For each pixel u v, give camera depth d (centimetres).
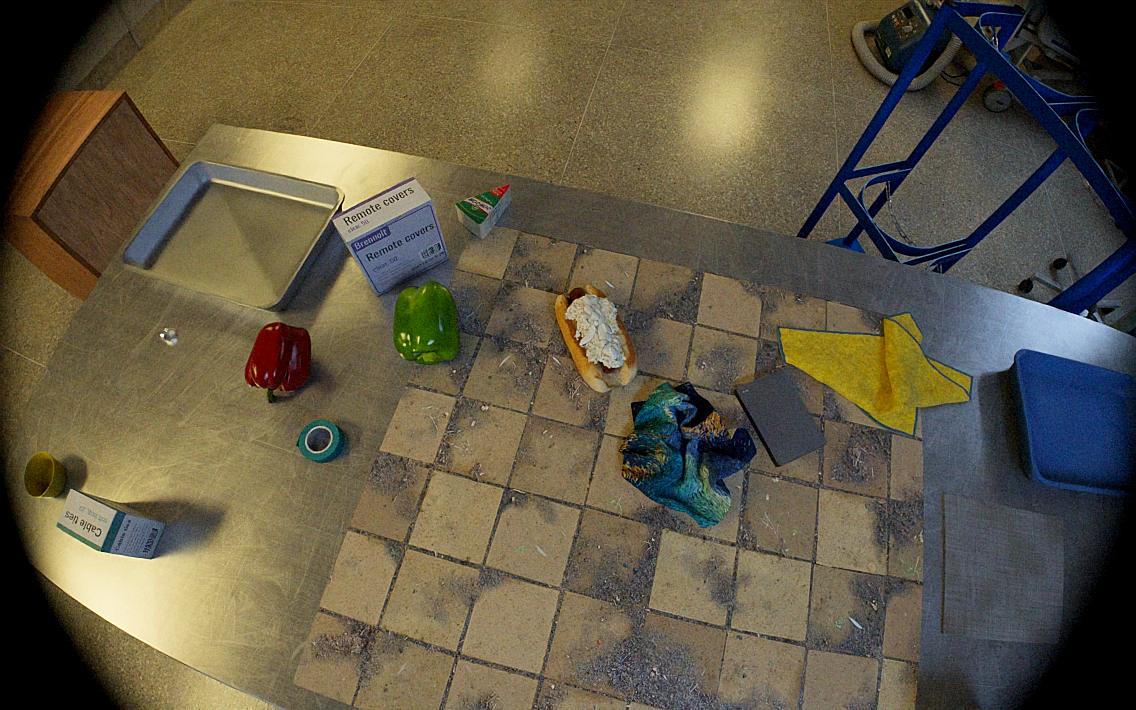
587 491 61.4
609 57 235.4
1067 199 211.6
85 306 70.2
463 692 51.4
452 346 63.4
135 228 76.9
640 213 80.9
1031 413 67.5
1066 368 68.8
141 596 53.3
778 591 56.9
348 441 63.1
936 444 65.4
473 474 61.8
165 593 53.8
